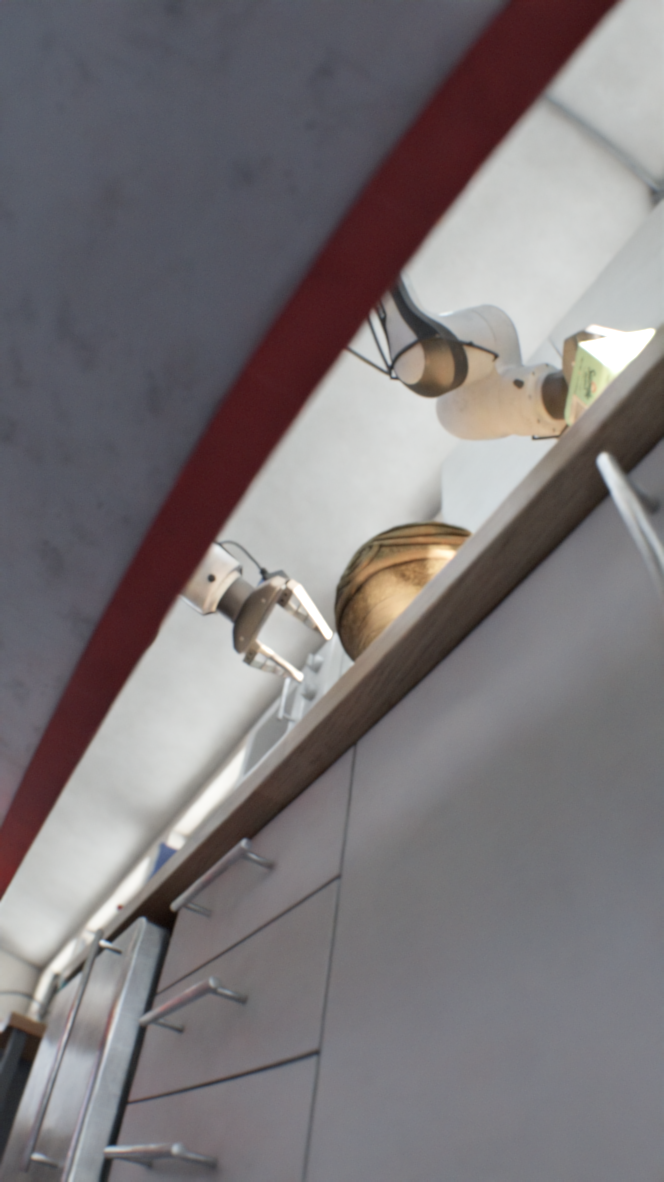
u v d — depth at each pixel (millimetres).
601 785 315
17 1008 5872
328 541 2793
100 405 318
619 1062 213
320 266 242
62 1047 671
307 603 864
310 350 263
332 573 2877
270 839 682
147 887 896
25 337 298
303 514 2740
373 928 421
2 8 205
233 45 218
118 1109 627
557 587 452
